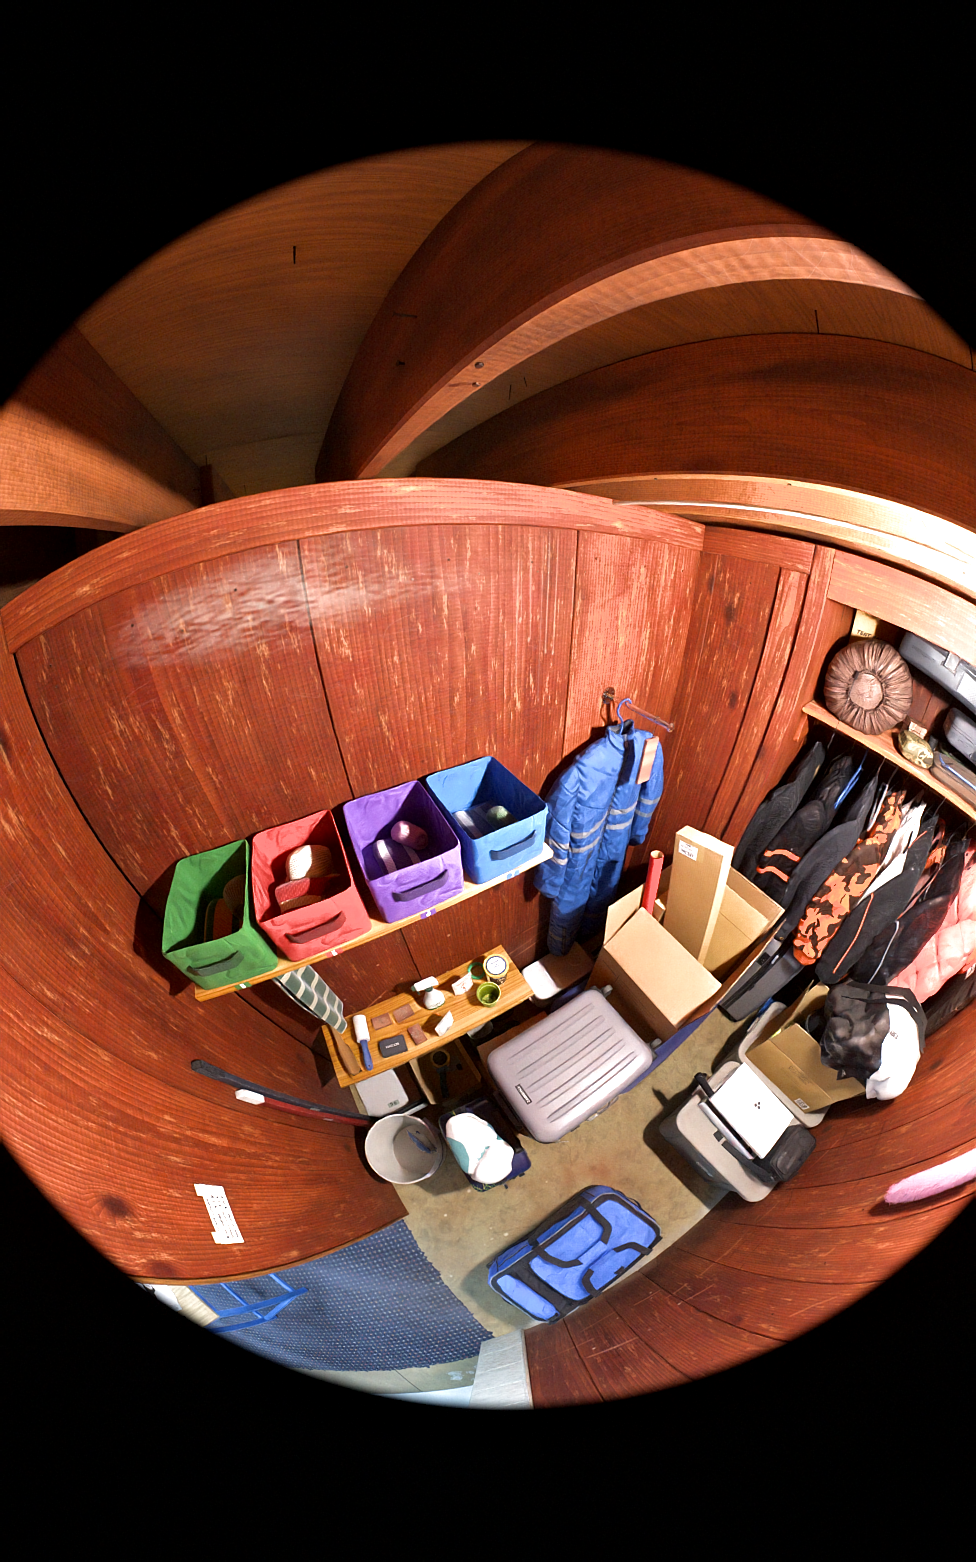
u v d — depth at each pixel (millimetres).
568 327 107
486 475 791
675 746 1353
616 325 258
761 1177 634
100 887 416
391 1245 691
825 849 959
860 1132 489
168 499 387
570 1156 1118
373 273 133
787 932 1107
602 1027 1015
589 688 1018
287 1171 484
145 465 261
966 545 221
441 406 226
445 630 709
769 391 227
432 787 855
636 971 1076
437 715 800
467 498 568
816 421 205
